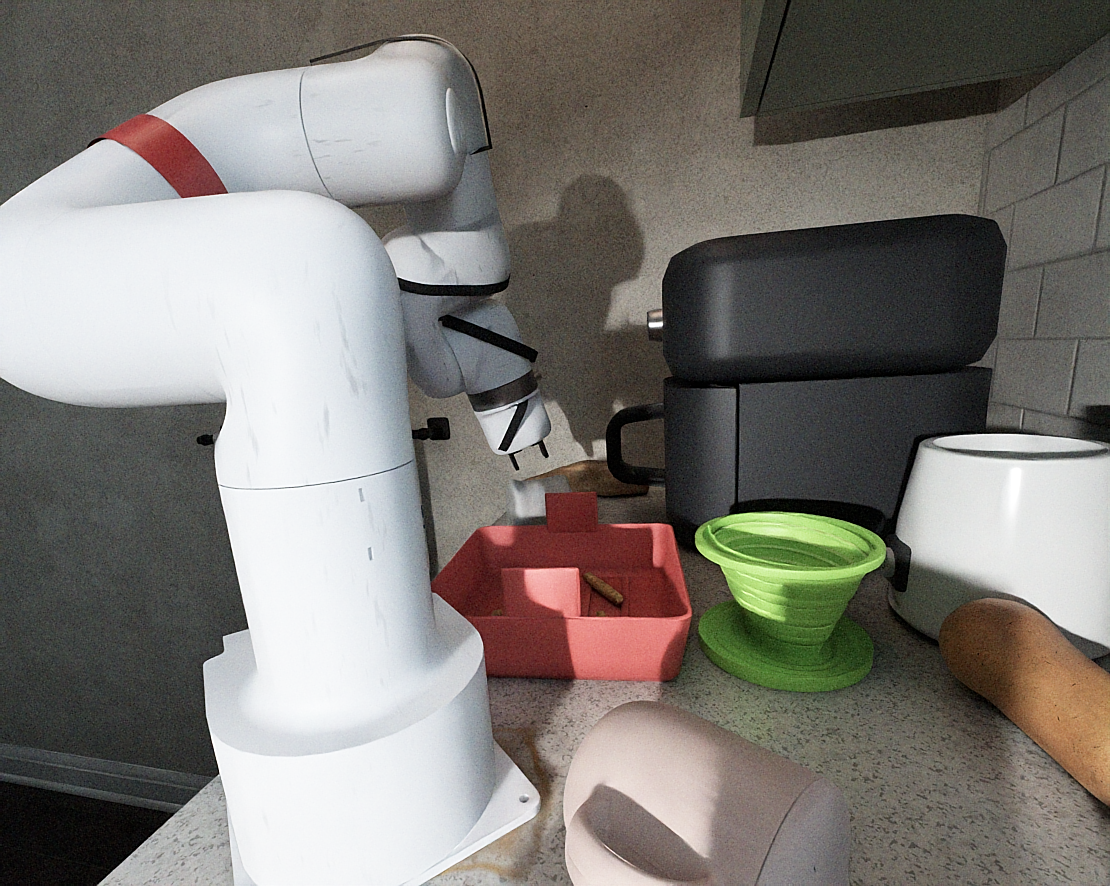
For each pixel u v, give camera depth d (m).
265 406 0.195
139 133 0.278
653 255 0.857
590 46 0.808
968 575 0.351
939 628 0.370
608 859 0.163
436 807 0.231
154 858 0.254
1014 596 0.337
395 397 0.224
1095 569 0.324
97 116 1.033
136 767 1.473
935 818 0.248
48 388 0.216
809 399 0.499
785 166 0.786
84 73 1.018
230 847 0.257
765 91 0.585
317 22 0.894
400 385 0.229
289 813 0.211
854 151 0.761
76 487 1.281
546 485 0.634
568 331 0.917
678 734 0.205
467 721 0.243
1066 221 0.565
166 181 0.280
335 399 0.201
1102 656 0.339
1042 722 0.264
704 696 0.343
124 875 0.246
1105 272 0.512
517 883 0.230
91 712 1.470
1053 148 0.585
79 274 0.191
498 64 0.844
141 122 0.283
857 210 0.777
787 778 0.181
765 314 0.489
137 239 0.190
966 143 0.730
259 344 0.190
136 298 0.190
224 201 0.196
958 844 0.235
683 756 0.195
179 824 0.272
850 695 0.335
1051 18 0.478
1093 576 0.325
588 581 0.501
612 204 0.853
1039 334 0.609
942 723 0.307
